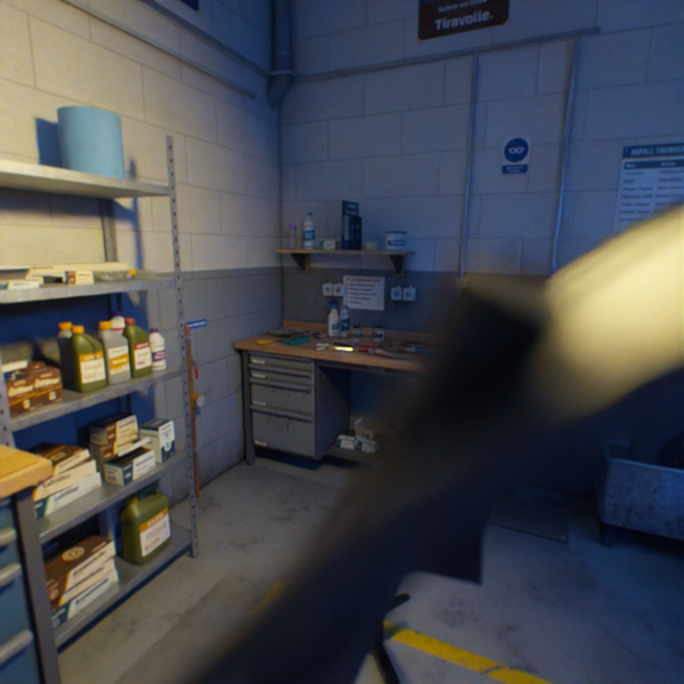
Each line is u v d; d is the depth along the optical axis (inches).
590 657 63.35
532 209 98.65
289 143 120.55
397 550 2.89
